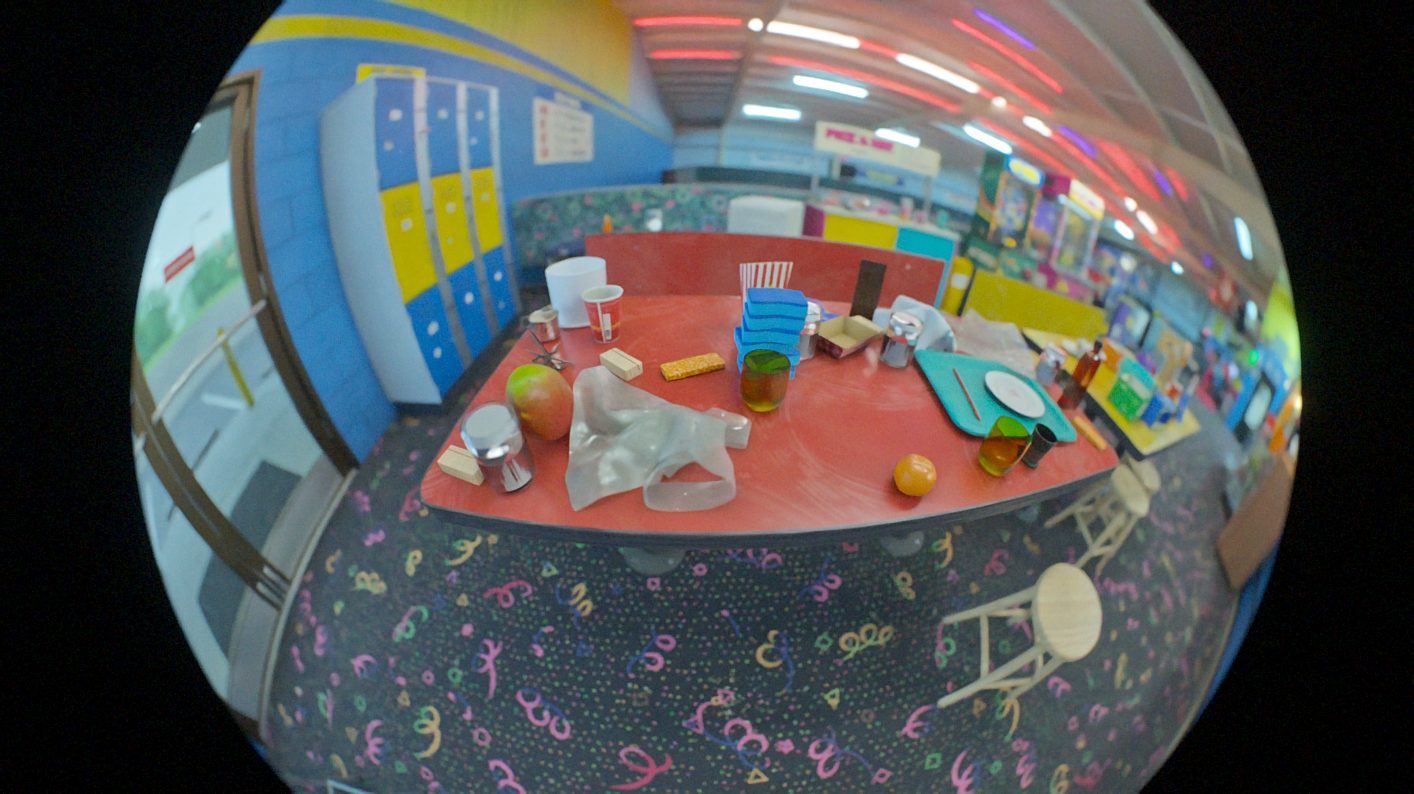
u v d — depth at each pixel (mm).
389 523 1005
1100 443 500
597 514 415
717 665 812
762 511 433
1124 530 710
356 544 869
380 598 738
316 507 851
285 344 699
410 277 1181
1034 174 2008
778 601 985
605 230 2747
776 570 1078
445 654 676
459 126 1211
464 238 1567
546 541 1103
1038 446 455
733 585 1032
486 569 968
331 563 746
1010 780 284
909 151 2390
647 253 1250
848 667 787
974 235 2716
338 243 898
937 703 630
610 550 1108
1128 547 845
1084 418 601
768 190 2783
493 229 1859
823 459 508
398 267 1085
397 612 725
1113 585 726
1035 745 352
